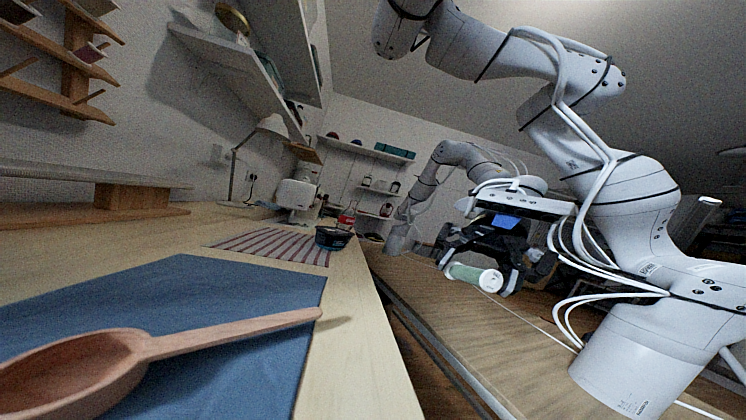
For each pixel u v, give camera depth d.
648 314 0.270
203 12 0.513
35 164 0.259
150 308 0.155
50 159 0.346
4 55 0.272
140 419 0.089
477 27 0.252
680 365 0.250
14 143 0.305
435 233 2.706
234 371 0.120
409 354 0.928
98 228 0.286
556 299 2.501
